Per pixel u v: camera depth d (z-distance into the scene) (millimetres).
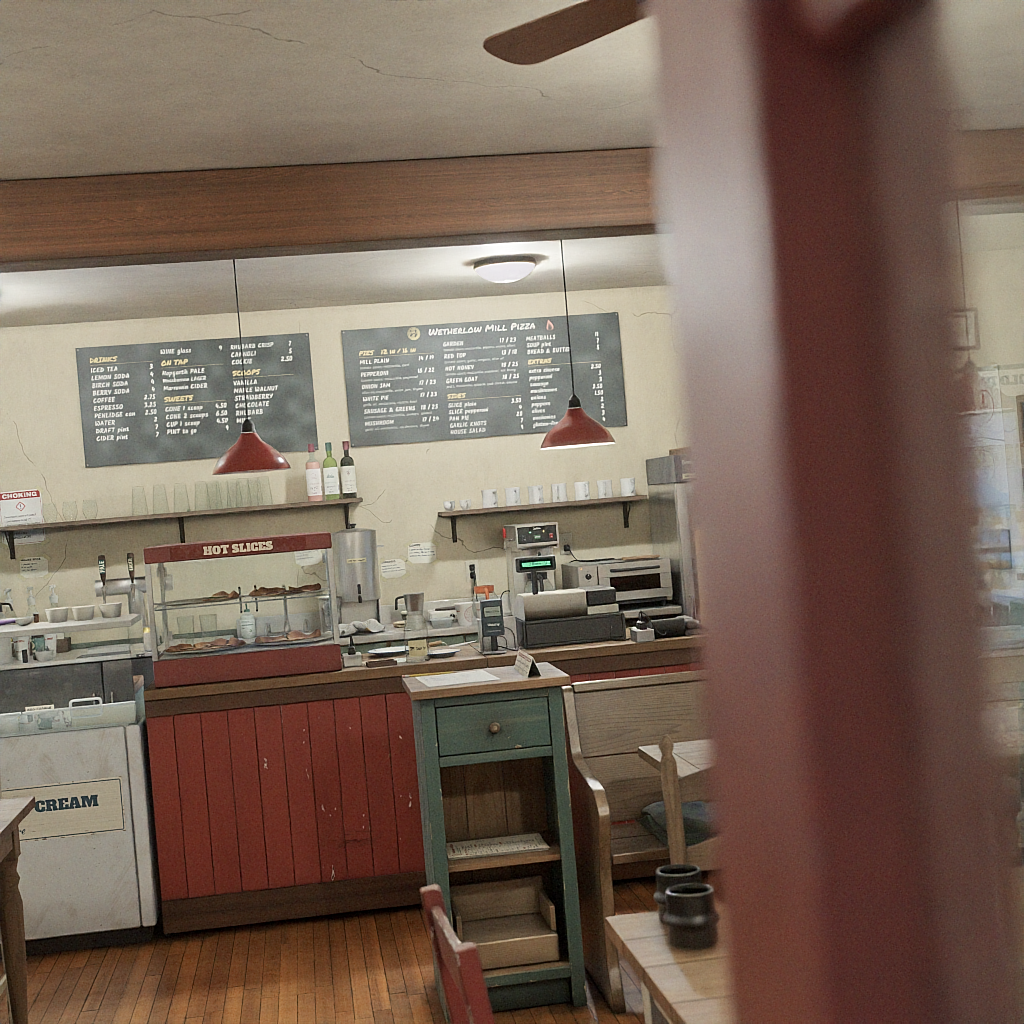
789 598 291
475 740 4405
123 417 7799
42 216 4562
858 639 290
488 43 2724
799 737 291
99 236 4584
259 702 5583
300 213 4668
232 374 7876
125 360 7802
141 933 5521
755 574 319
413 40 3520
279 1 3178
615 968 4414
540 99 4139
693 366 371
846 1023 290
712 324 343
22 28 3213
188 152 4405
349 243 4712
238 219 4642
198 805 5563
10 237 4549
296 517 7931
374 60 3652
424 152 4649
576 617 5916
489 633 5773
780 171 289
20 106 3793
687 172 358
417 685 4487
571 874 4442
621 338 8174
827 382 289
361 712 5646
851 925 290
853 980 290
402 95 3984
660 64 382
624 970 4742
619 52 3755
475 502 8061
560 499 7955
